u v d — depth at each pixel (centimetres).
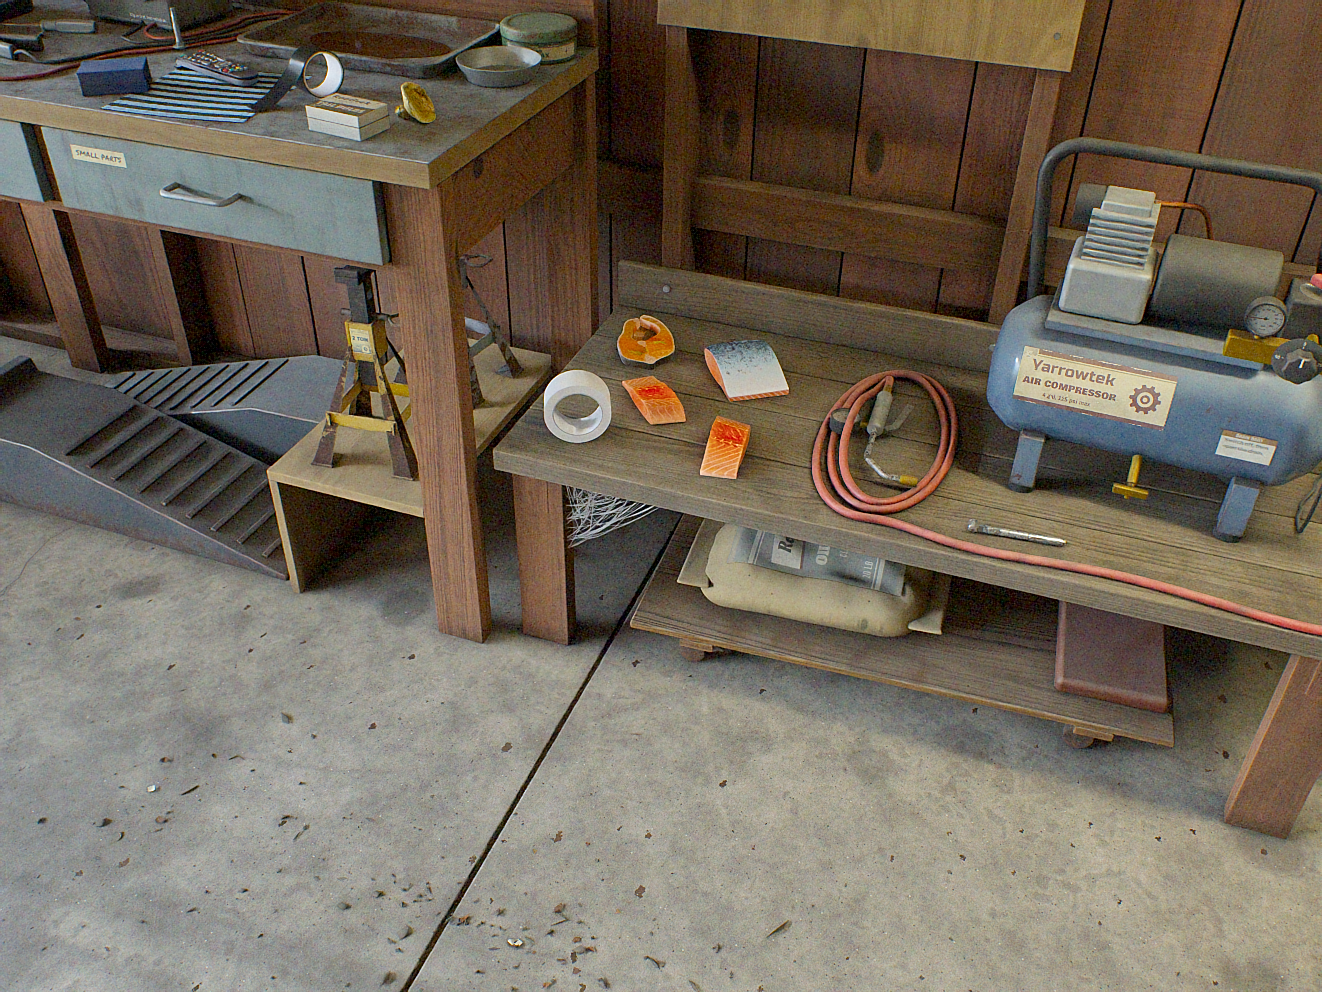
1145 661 197.1
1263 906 174.1
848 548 177.4
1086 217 166.2
